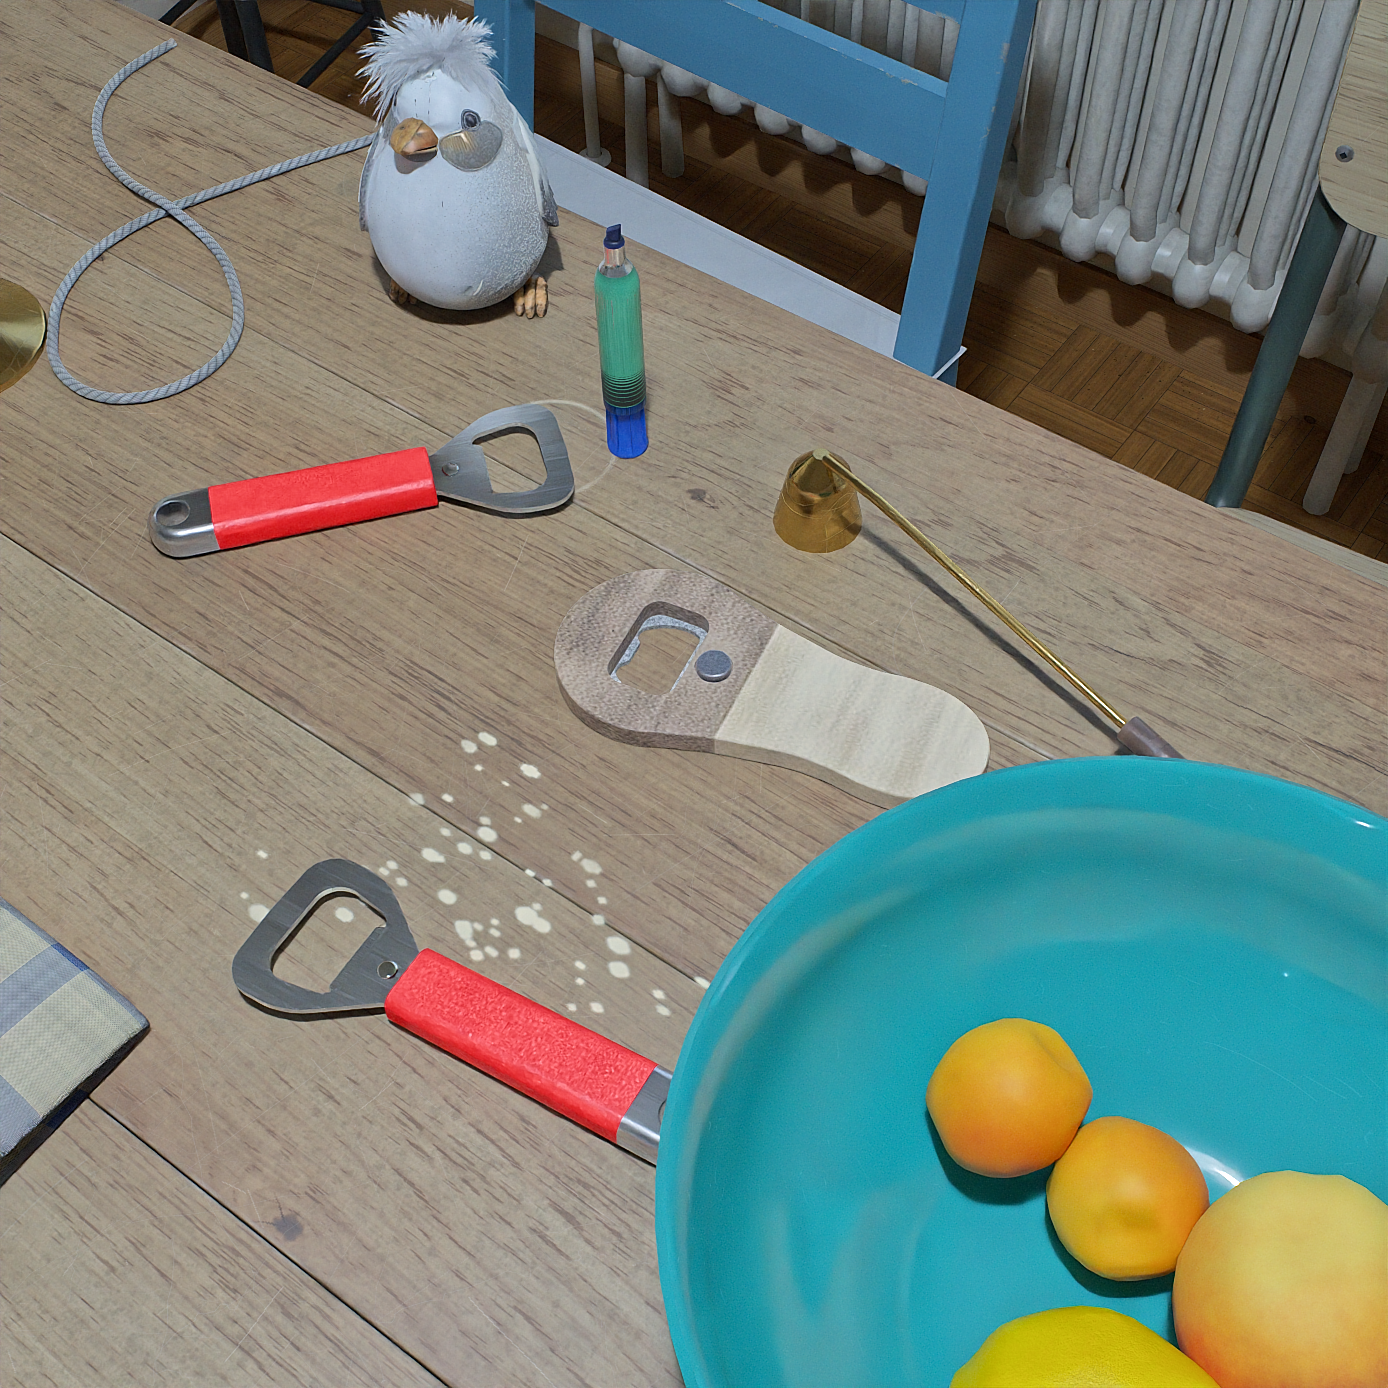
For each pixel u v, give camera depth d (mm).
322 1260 509
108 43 886
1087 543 670
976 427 709
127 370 740
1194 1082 514
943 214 1086
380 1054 548
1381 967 489
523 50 1265
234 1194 522
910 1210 499
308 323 755
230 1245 513
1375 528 1673
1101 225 1640
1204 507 680
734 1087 460
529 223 717
